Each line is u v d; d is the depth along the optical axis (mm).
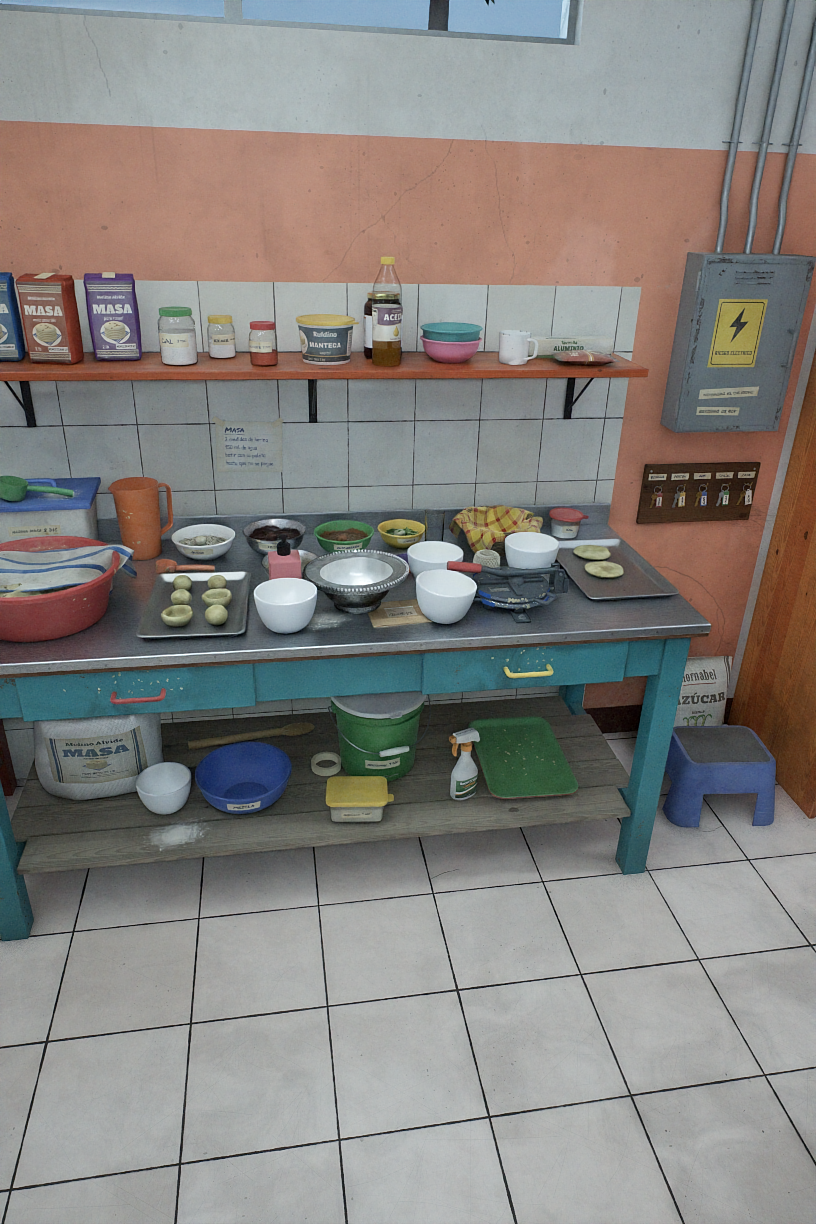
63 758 2304
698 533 2843
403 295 2341
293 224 2215
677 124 2262
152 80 2024
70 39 1962
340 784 2354
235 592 2196
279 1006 2074
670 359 2550
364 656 1986
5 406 2297
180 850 2220
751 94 2259
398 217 2249
